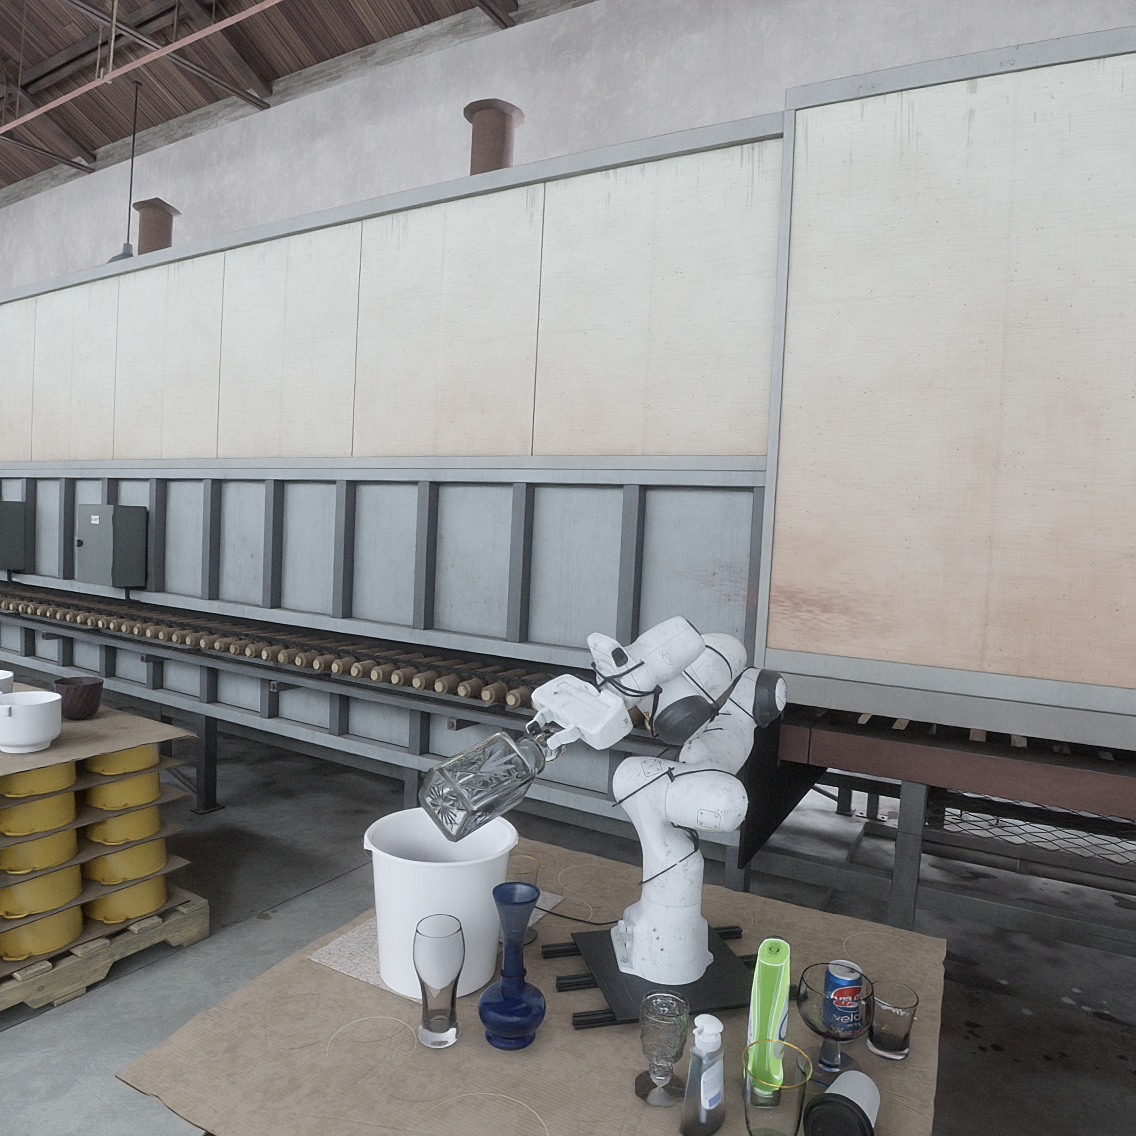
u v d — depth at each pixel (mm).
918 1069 1216
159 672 4144
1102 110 1960
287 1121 1074
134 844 2528
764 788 2657
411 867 1320
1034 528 2078
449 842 1567
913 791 2597
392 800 4265
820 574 2361
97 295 4340
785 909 1762
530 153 7182
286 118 8754
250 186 9070
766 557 2430
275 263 3608
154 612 4082
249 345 3707
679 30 6437
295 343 3552
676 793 1390
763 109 6119
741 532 2603
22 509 4715
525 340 2950
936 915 3316
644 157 2661
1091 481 2009
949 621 2189
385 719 3391
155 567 4084
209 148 9433
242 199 9143
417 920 1331
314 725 3717
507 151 4599
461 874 1329
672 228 2652
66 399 4519
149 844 2606
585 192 2809
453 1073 1175
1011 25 5239
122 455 4243
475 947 1368
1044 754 2501
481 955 1382
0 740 2250
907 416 2228
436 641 3158
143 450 4145
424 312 3182
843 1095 1034
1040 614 2077
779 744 2796
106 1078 1996
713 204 2578
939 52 5476
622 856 3678
